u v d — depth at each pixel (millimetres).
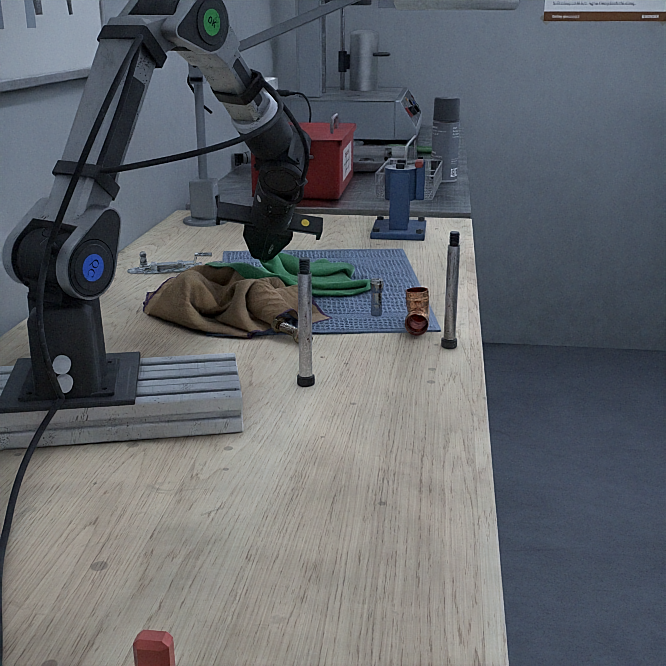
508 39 3130
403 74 3217
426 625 600
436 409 926
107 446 846
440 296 1293
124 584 643
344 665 563
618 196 3270
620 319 3432
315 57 2768
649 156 3207
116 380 874
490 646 580
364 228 1697
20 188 1191
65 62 1273
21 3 1136
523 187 3303
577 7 3064
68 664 564
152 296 1241
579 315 3447
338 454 832
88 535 703
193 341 1116
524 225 3352
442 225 1722
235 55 970
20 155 1187
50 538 699
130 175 1602
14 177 1173
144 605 620
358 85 3034
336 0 1568
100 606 619
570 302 3433
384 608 617
